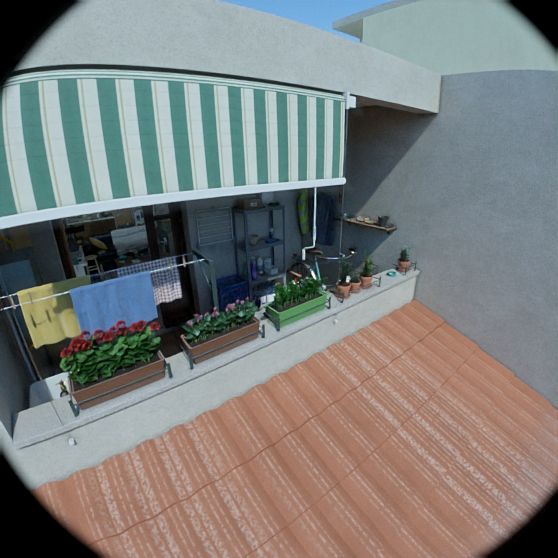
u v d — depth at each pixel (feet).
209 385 6.236
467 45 17.999
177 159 4.478
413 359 8.657
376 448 6.246
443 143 8.948
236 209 12.277
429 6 18.979
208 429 6.004
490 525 5.163
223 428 6.131
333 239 13.807
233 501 5.069
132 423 5.314
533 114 6.820
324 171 6.443
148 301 5.868
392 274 10.155
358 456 6.142
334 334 8.596
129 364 5.175
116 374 5.088
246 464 5.671
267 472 5.551
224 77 4.850
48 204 3.568
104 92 3.606
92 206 3.883
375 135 10.793
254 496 5.116
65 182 3.626
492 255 8.600
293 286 7.480
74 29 3.133
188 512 4.754
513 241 8.037
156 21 3.731
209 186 4.930
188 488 5.055
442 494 5.609
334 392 7.378
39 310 5.113
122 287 5.494
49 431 4.257
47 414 4.573
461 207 9.015
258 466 5.659
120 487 4.742
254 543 4.541
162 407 5.645
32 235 8.384
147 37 3.739
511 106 7.185
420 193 9.990
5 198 3.217
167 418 5.789
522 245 7.866
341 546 4.662
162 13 3.738
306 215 14.372
